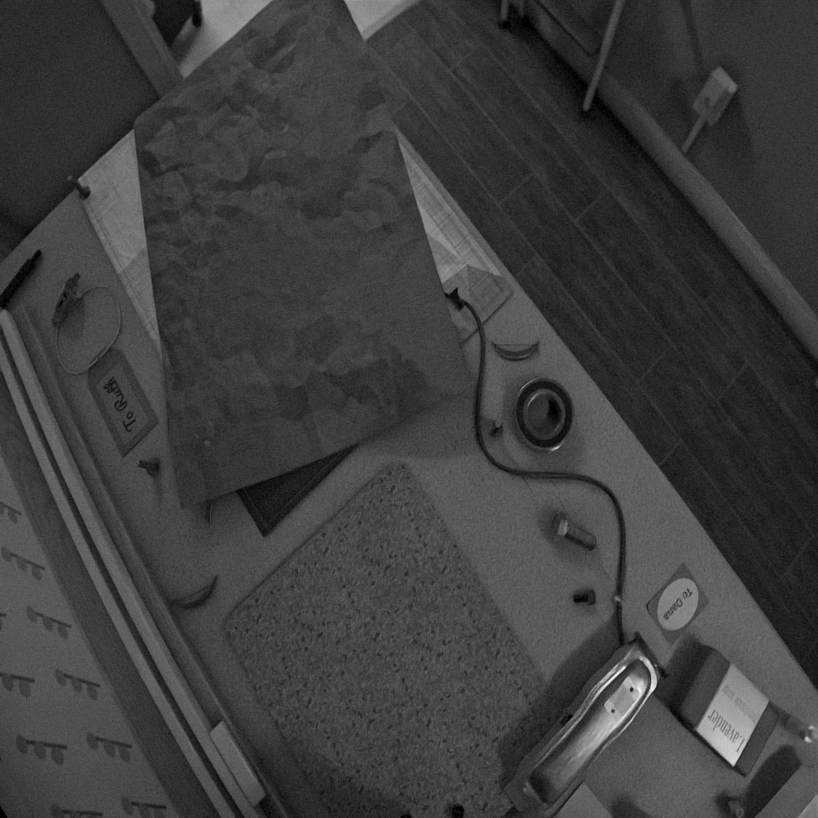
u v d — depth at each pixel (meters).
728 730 0.369
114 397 0.445
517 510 0.430
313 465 0.434
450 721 0.392
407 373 0.432
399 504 0.426
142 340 0.458
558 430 0.431
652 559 0.422
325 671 0.398
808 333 1.383
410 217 0.482
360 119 0.504
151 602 0.399
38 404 0.417
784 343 1.423
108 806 0.320
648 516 0.430
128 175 0.492
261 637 0.403
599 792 0.384
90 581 0.401
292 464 0.431
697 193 1.467
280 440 0.435
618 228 1.491
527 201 1.506
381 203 0.485
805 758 0.386
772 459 1.353
